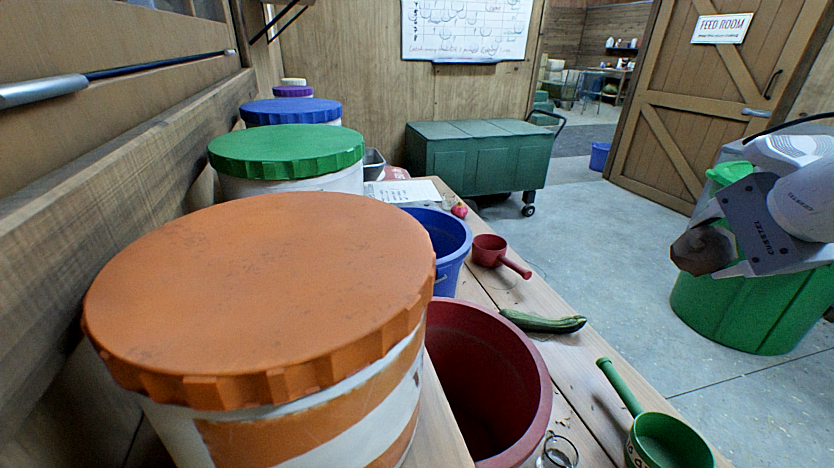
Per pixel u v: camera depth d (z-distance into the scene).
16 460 0.141
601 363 0.586
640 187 3.687
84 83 0.200
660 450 0.505
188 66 0.419
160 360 0.115
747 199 0.370
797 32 2.409
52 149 0.182
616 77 8.980
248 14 1.034
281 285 0.151
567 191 3.801
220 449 0.135
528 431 0.328
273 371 0.114
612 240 2.866
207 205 0.427
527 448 0.315
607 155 4.134
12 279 0.127
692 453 0.481
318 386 0.126
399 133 3.131
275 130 0.404
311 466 0.148
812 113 2.514
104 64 0.241
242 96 0.648
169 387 0.118
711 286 1.841
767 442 1.421
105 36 0.247
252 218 0.206
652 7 3.377
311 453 0.144
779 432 1.459
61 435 0.165
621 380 0.556
